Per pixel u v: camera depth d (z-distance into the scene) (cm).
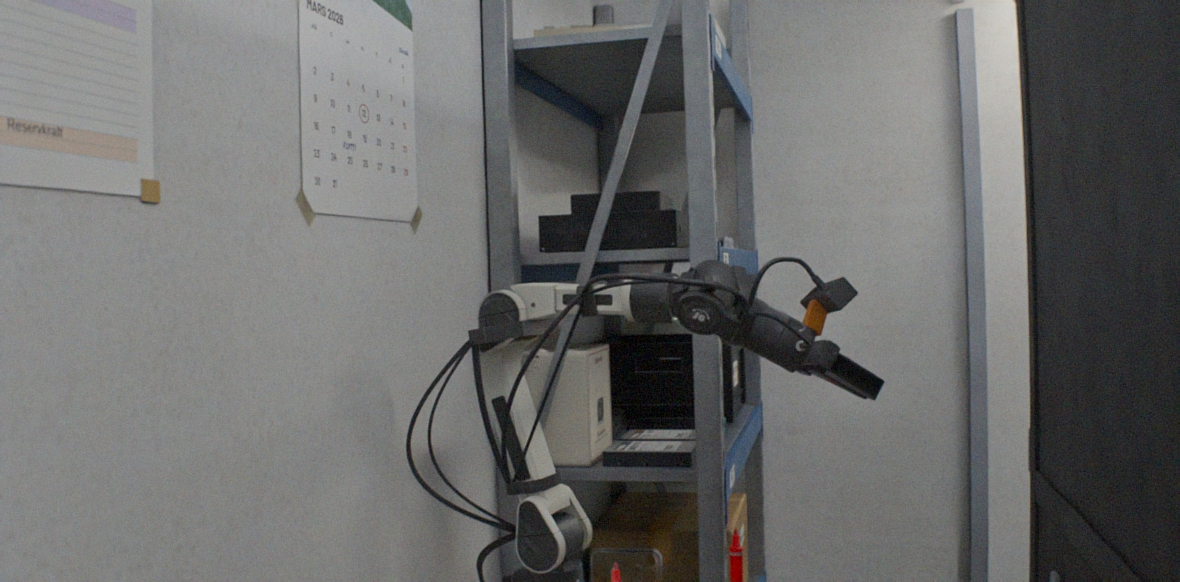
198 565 84.2
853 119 231.1
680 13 159.7
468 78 153.8
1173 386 74.5
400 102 128.6
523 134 180.7
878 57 229.5
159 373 80.4
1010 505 224.7
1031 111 126.7
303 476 102.4
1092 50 94.9
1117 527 90.6
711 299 111.1
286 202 101.0
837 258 232.7
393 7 127.0
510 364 126.1
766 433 237.4
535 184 187.2
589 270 157.5
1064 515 111.6
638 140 242.9
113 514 74.0
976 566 224.1
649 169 242.4
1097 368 97.9
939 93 226.5
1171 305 74.7
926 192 227.7
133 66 77.7
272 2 98.8
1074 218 106.0
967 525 227.1
